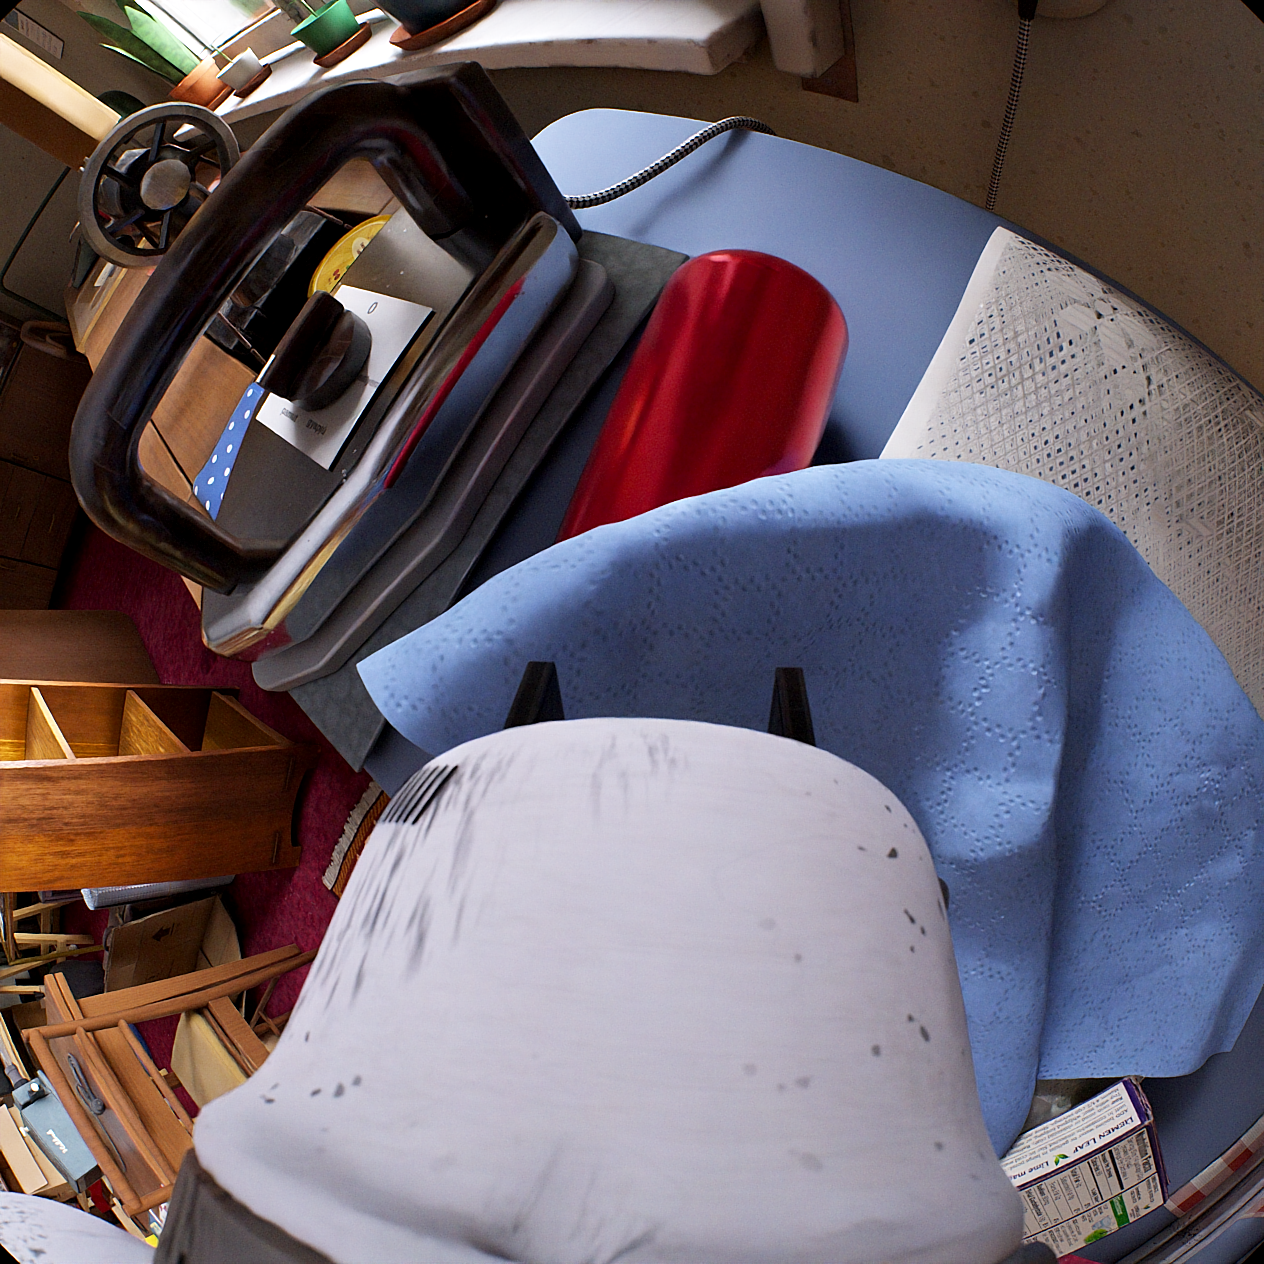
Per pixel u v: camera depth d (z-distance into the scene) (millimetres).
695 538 114
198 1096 767
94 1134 354
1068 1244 77
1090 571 132
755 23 209
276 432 177
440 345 160
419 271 168
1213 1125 84
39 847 601
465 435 185
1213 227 151
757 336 130
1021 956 118
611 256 203
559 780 54
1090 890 130
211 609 177
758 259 131
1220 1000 95
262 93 440
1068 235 252
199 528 153
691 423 130
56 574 1891
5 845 530
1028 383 158
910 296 175
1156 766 126
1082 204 220
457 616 117
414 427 165
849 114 281
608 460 138
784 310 131
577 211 227
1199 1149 82
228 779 1042
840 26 201
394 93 111
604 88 375
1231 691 112
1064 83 149
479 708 115
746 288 131
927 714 138
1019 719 116
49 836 624
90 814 714
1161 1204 65
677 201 211
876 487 123
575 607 111
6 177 815
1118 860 127
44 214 1116
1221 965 100
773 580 119
